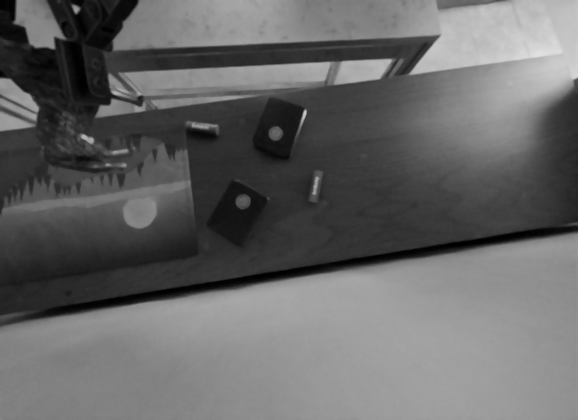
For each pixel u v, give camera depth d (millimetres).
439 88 328
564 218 305
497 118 323
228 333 153
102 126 316
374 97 326
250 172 309
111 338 179
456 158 314
